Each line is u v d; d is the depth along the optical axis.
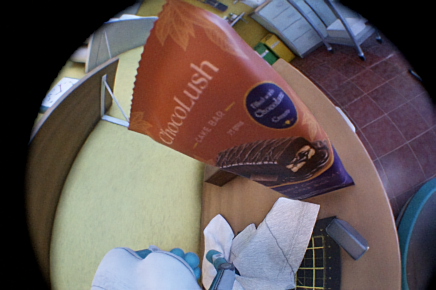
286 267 0.158
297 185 0.110
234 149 0.071
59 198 0.155
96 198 0.239
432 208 0.157
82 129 0.199
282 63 0.275
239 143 0.066
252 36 1.210
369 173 0.109
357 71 0.618
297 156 0.072
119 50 0.328
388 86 0.416
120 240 0.253
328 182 0.103
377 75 0.469
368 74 0.537
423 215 0.191
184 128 0.056
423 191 0.215
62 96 0.074
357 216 0.113
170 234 0.349
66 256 0.130
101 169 0.267
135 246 0.274
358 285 0.087
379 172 0.537
